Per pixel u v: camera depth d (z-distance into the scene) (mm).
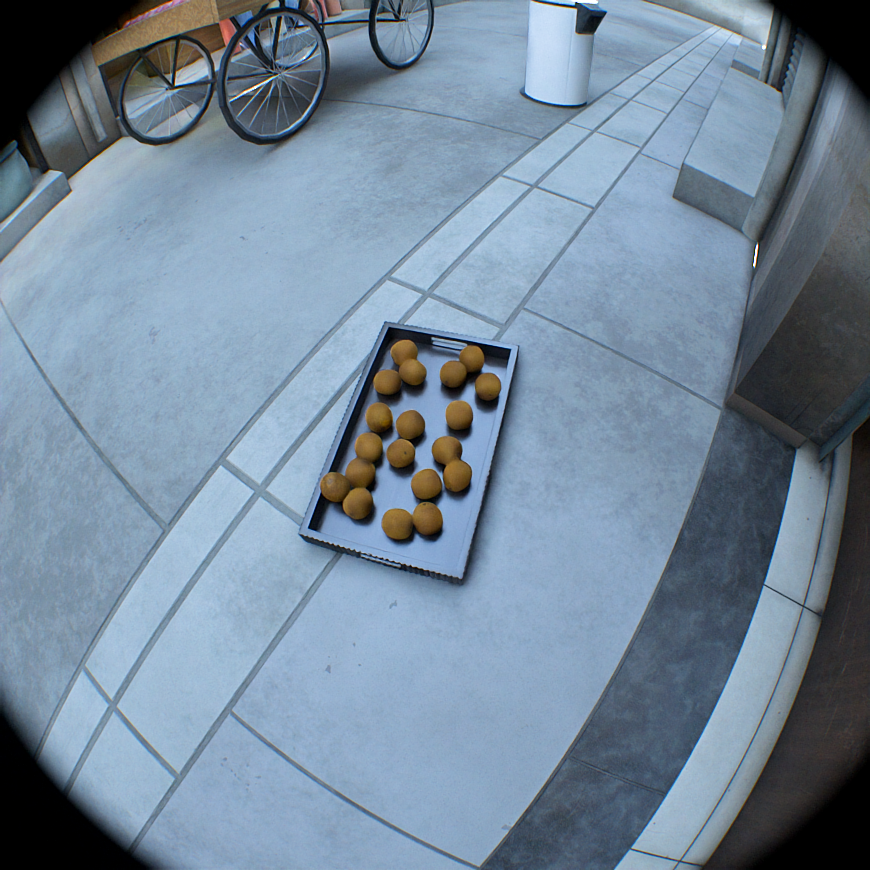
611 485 936
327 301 1193
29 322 1274
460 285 1208
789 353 801
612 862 555
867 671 495
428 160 1542
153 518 911
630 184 1478
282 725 713
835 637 662
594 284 1210
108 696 702
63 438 1013
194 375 1093
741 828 518
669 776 640
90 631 768
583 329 1133
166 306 1226
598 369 1074
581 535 888
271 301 1204
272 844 580
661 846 559
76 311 1264
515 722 721
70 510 910
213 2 884
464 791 657
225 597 831
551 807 632
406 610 827
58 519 896
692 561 850
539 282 1216
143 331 1183
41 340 1214
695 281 1229
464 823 623
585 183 1466
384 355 1081
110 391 1082
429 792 656
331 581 853
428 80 2021
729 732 668
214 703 723
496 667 773
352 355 1104
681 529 885
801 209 811
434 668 774
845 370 723
